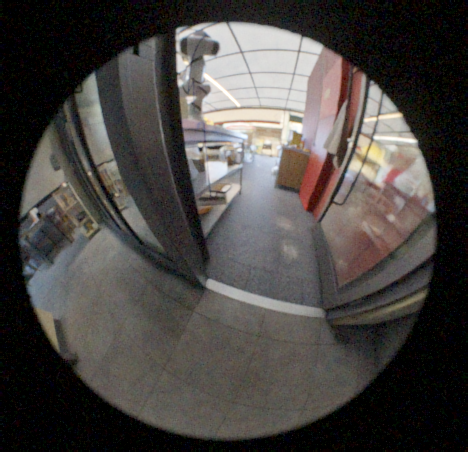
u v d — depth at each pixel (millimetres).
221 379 243
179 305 528
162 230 253
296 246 832
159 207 199
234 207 1275
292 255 770
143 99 74
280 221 1079
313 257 738
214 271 702
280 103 2236
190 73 193
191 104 422
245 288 613
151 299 530
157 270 688
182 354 327
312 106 937
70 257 622
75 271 517
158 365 255
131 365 204
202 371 270
